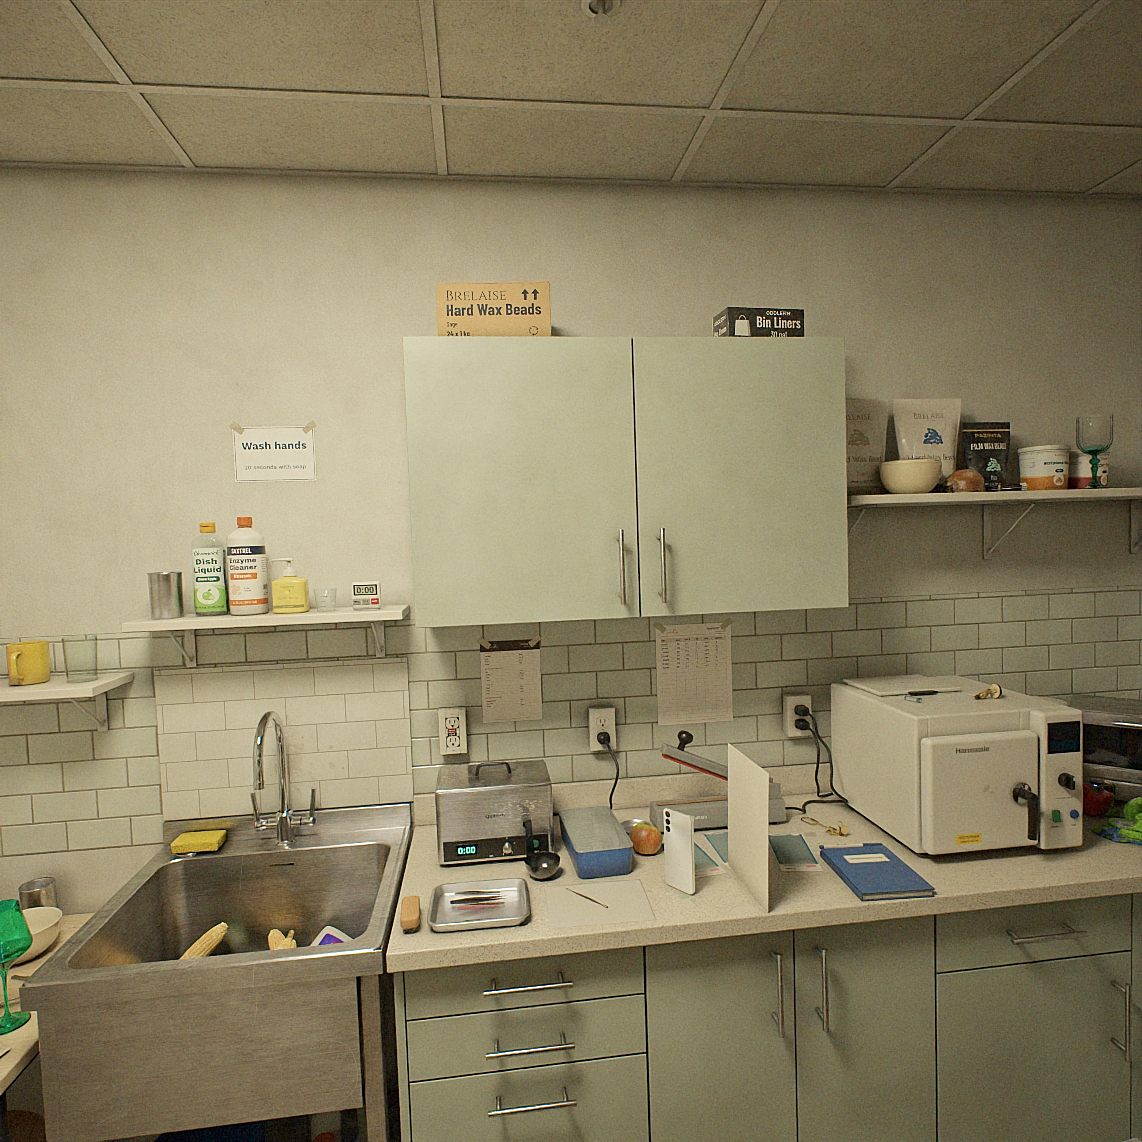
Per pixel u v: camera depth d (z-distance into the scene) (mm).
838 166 1881
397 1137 1779
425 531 1589
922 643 2101
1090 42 1428
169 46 1351
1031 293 2095
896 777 1682
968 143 1790
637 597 1657
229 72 1430
